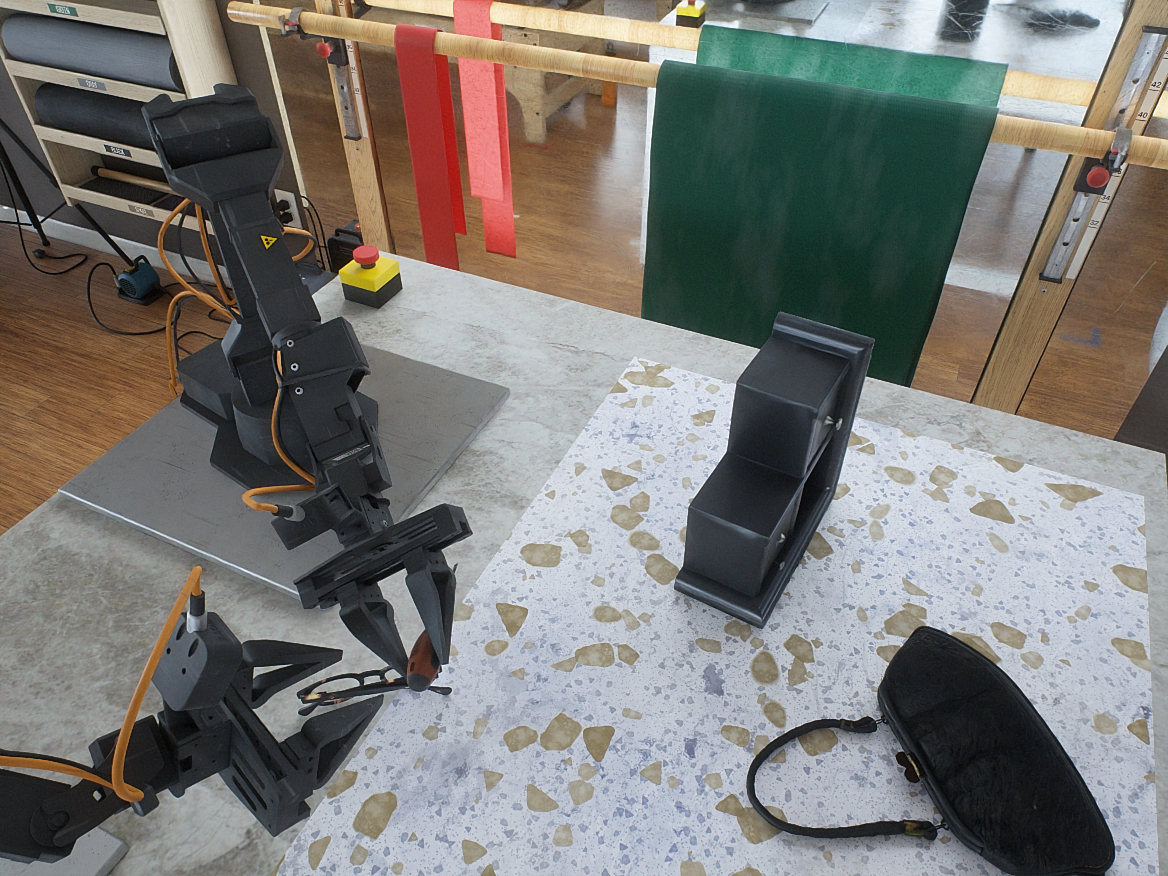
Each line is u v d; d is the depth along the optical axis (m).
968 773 0.738
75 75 2.250
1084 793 0.735
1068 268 1.635
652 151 1.692
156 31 2.035
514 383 1.191
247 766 0.543
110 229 2.909
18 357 2.519
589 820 0.734
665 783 0.758
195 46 2.100
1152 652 0.860
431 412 1.123
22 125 2.756
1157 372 1.708
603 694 0.825
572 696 0.823
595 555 0.956
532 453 1.083
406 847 0.717
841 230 1.619
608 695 0.824
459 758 0.776
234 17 1.940
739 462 0.903
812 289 1.725
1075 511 1.004
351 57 2.028
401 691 0.828
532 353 1.244
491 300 1.351
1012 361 1.802
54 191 2.908
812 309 1.752
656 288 1.898
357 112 2.124
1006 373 1.825
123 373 2.460
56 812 0.475
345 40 2.005
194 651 0.498
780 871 0.702
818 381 0.851
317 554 0.941
